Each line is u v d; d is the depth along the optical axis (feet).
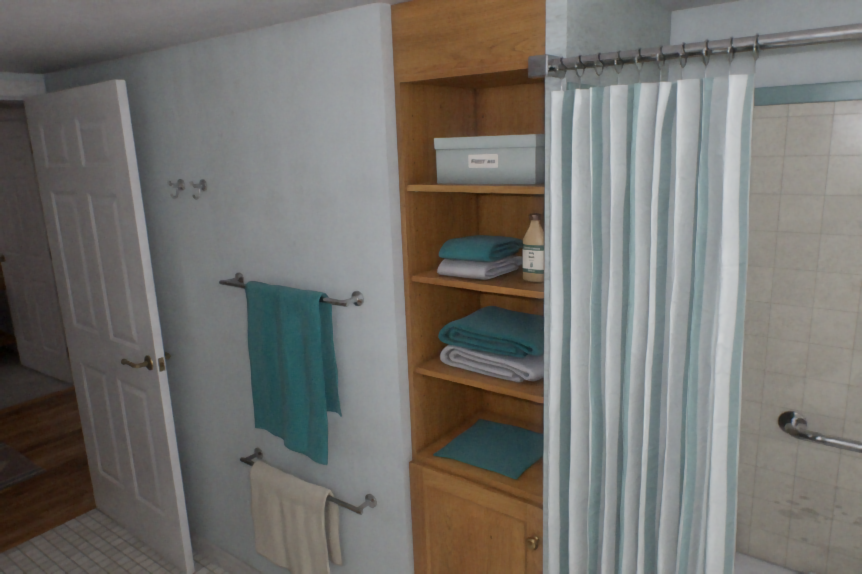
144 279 7.641
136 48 7.096
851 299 5.653
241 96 6.509
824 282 5.753
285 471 7.425
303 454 7.138
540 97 5.981
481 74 4.989
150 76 7.436
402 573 6.518
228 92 6.623
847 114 5.392
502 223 6.522
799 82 5.576
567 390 4.626
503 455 6.115
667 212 3.873
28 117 8.881
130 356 8.336
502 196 6.456
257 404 7.024
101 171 7.784
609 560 4.627
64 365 15.904
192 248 7.648
